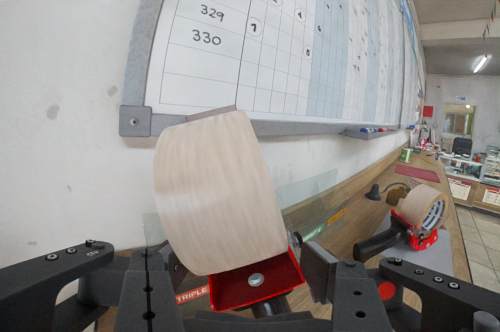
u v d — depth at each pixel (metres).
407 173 0.713
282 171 0.289
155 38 0.135
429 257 0.204
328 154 0.384
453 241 0.230
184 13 0.148
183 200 0.060
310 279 0.068
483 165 1.535
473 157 1.742
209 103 0.180
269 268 0.096
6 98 0.063
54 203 0.090
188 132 0.082
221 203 0.062
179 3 0.142
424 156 1.136
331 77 0.327
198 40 0.162
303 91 0.276
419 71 1.981
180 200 0.059
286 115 0.257
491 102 2.848
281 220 0.066
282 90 0.246
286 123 0.253
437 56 3.044
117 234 0.130
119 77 0.130
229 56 0.188
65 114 0.099
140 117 0.132
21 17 0.063
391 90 0.687
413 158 1.055
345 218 0.373
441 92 4.020
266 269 0.095
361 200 0.467
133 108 0.127
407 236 0.212
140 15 0.119
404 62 0.929
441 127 3.978
